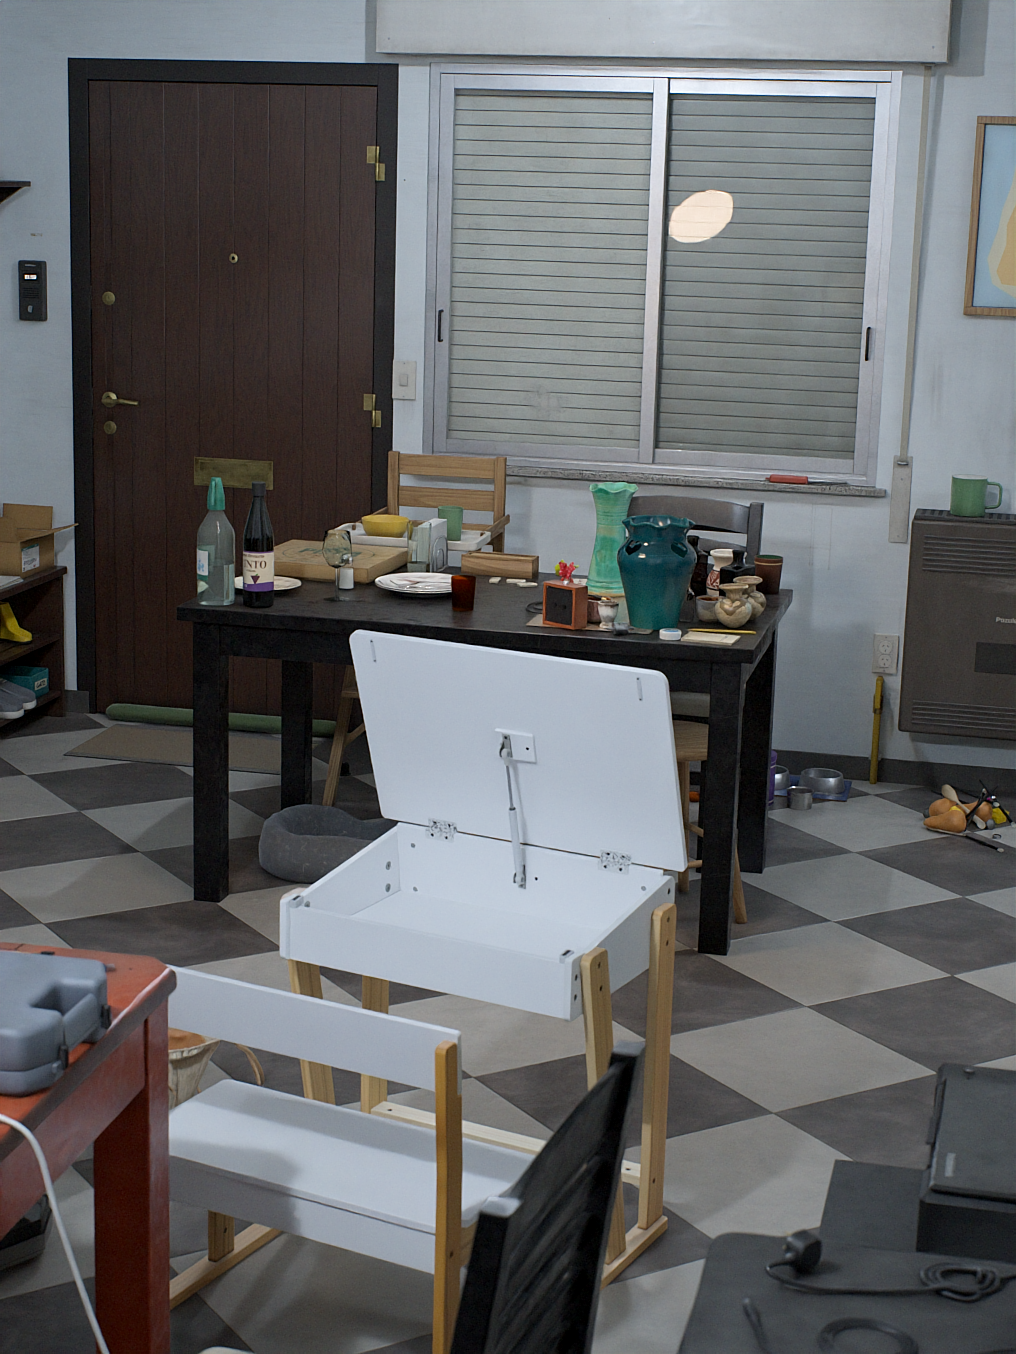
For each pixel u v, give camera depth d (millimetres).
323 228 7056
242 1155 3527
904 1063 4807
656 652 5282
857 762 7008
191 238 7162
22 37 7153
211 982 3439
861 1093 4645
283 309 7140
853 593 6908
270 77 6991
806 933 5604
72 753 7065
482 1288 2040
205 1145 3559
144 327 7260
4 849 6098
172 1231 3971
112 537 7436
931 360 6710
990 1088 2885
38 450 7433
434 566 6079
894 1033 4972
